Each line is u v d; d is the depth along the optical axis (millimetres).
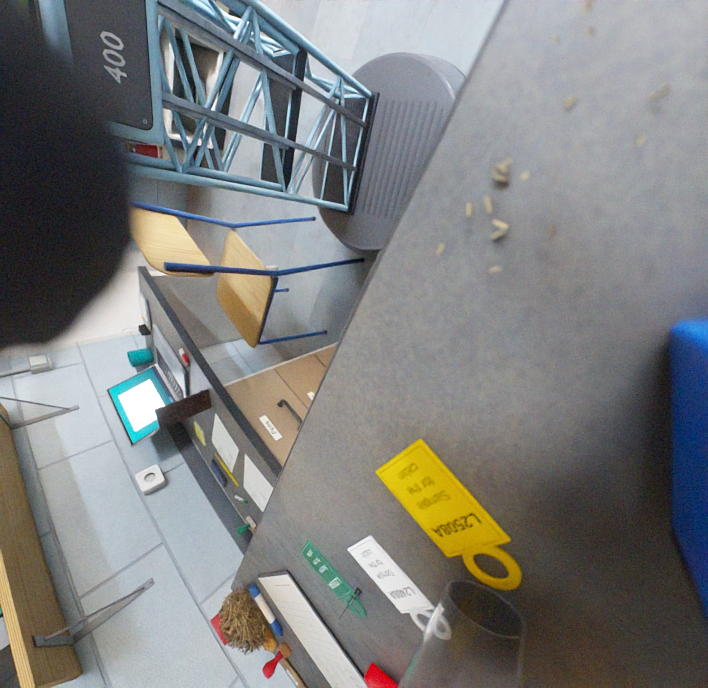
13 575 495
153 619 694
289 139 556
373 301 138
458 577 154
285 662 612
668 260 68
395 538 181
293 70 493
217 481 1055
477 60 83
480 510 130
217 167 1718
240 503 949
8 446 763
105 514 818
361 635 272
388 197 733
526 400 105
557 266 86
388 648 242
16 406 905
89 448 931
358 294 1272
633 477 87
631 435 84
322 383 183
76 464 876
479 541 135
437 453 139
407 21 806
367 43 906
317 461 213
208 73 1346
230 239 1007
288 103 526
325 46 1009
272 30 424
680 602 85
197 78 443
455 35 741
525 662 140
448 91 565
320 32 1003
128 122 225
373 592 224
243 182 529
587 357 88
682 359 63
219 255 1990
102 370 1171
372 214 778
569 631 117
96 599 670
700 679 86
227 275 1091
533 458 108
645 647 97
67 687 541
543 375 98
